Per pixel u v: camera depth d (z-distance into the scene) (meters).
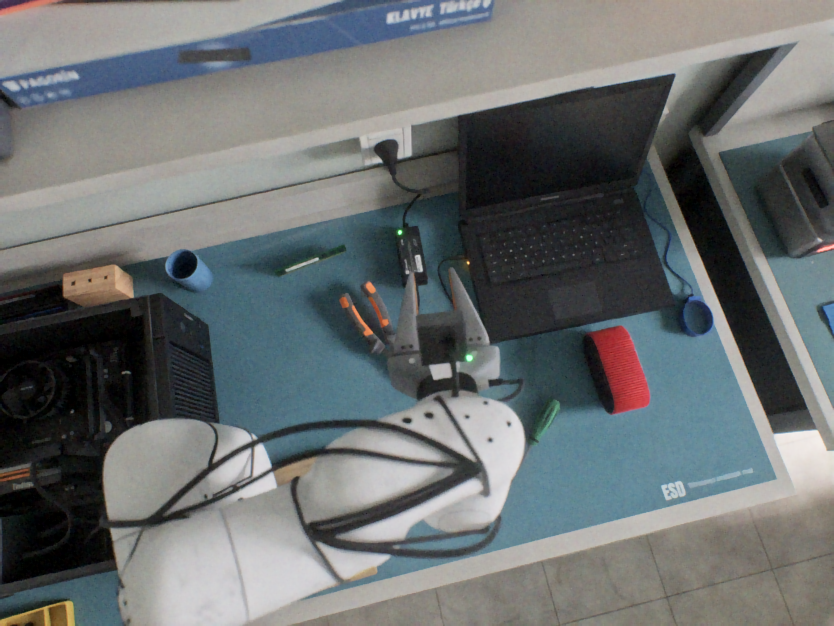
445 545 0.872
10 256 0.939
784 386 1.094
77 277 0.943
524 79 0.428
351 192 0.999
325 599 0.856
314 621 1.612
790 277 0.973
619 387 0.866
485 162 0.892
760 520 1.664
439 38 0.440
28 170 0.414
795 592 1.609
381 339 0.967
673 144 1.169
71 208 0.885
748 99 0.986
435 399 0.423
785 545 1.644
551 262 0.975
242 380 0.951
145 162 0.414
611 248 0.980
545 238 0.986
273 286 0.998
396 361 0.543
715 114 1.007
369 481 0.361
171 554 0.345
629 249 0.979
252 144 0.417
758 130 1.058
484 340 0.554
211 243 1.026
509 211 0.995
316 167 0.938
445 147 0.973
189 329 0.882
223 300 0.992
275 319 0.981
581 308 0.950
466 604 1.617
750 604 1.602
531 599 1.617
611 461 0.903
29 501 0.878
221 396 0.944
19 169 0.414
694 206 1.251
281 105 0.426
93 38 0.404
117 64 0.407
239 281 1.002
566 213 1.000
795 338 0.945
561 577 1.632
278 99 0.427
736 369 0.942
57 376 0.883
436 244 1.014
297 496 0.377
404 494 0.364
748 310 1.149
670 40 0.435
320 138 0.429
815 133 0.853
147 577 0.337
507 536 0.874
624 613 1.602
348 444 0.381
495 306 0.954
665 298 0.953
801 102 1.043
